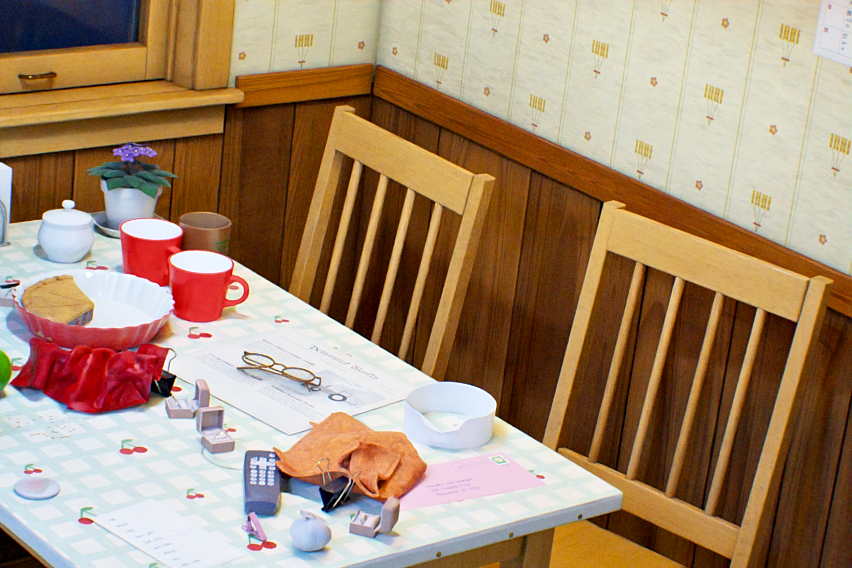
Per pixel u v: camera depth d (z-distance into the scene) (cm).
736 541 344.6
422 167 372.6
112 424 308.7
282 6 407.2
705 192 362.8
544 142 389.5
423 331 425.1
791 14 343.6
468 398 323.8
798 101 344.9
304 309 356.0
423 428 313.0
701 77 360.0
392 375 335.3
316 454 303.4
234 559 276.3
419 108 415.0
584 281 360.3
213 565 274.3
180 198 407.8
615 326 383.6
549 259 394.4
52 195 390.6
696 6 358.8
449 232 415.0
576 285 389.9
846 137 338.4
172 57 402.1
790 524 358.2
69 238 360.4
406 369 338.0
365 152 384.0
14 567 411.6
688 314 369.6
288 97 413.6
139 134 395.9
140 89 397.4
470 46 403.2
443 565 299.0
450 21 406.6
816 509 353.4
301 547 279.1
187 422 311.9
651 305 376.1
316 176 425.7
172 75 403.5
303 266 396.2
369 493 290.6
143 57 400.3
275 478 293.7
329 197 393.9
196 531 281.9
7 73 384.3
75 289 343.0
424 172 372.2
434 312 421.7
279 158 418.7
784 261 349.9
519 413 406.5
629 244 354.4
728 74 355.4
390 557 282.3
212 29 397.5
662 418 377.7
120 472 295.2
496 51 397.9
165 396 318.8
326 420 311.8
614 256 381.4
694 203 365.1
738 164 356.4
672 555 380.3
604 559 353.6
